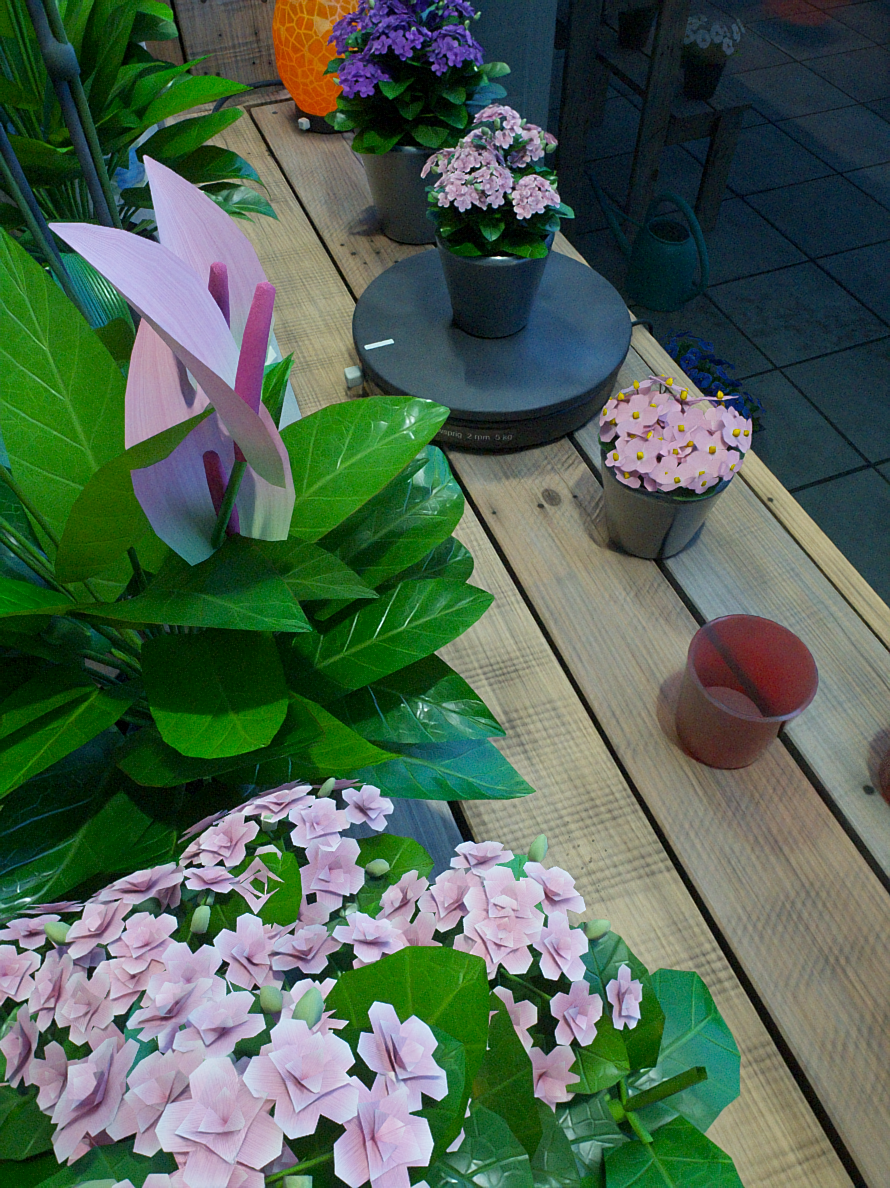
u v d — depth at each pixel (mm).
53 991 180
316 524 274
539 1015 201
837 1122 358
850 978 391
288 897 198
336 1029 168
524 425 568
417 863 219
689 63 1821
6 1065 192
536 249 533
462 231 541
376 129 664
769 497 569
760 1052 373
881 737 462
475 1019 157
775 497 569
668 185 2242
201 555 227
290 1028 127
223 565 223
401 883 204
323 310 690
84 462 283
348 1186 141
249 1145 116
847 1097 363
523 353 585
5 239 259
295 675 308
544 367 576
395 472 274
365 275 718
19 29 448
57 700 256
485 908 189
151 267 159
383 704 320
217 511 216
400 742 312
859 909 409
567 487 573
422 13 660
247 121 880
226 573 220
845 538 1525
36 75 462
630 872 420
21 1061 182
